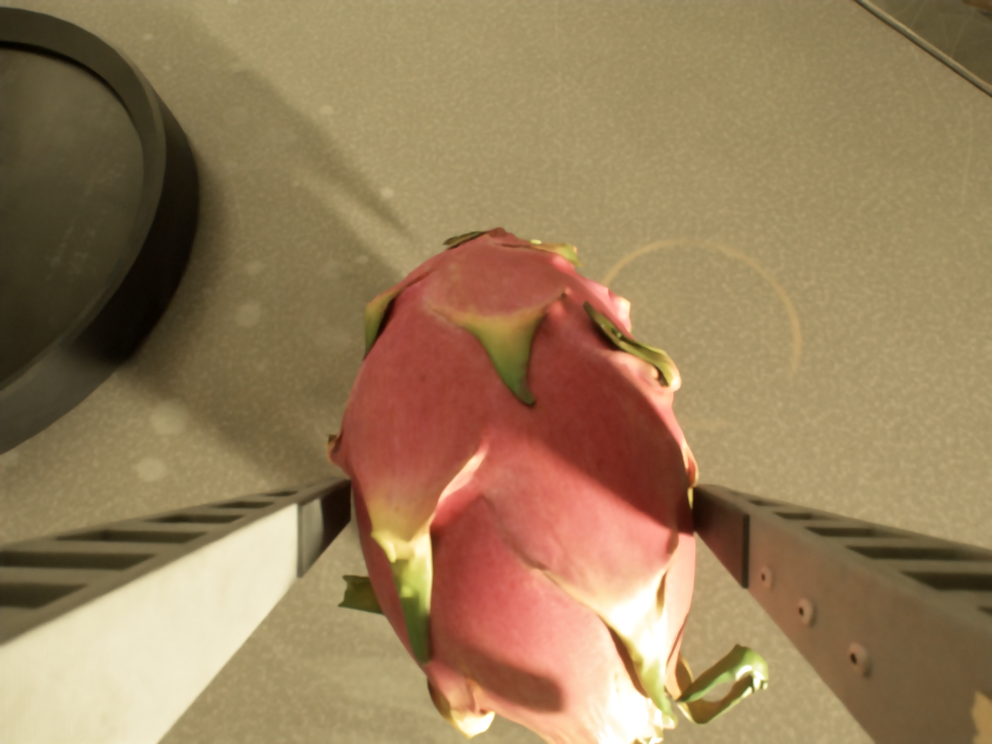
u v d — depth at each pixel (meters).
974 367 0.174
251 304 0.188
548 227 0.196
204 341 0.183
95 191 0.186
